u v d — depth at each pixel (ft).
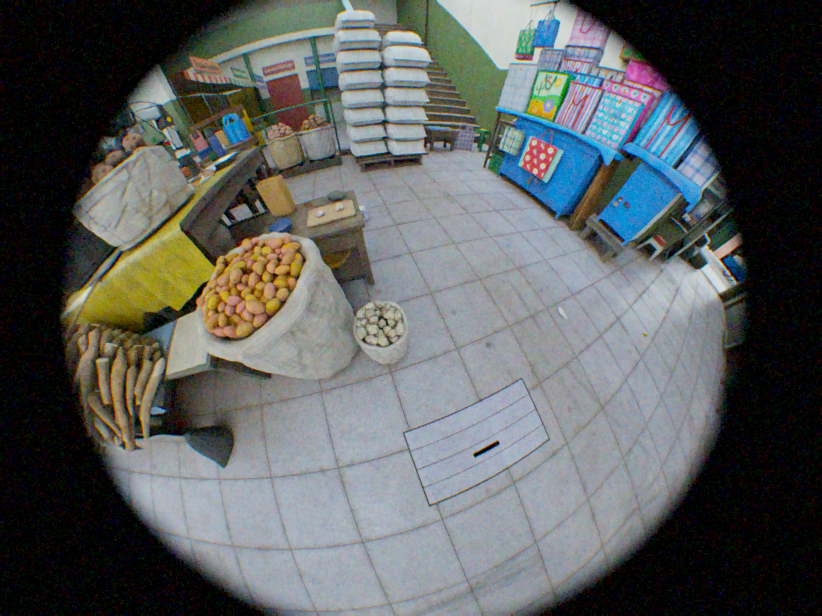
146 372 1.098
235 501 1.522
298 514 1.610
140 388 0.977
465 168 7.742
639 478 1.361
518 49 3.489
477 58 7.421
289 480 1.889
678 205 2.888
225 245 2.626
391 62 3.789
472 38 6.465
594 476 1.668
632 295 3.754
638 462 1.543
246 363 1.265
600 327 3.226
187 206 1.286
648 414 1.993
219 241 2.474
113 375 0.739
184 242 1.201
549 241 4.814
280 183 2.154
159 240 1.022
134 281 1.086
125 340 1.038
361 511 1.737
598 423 2.163
